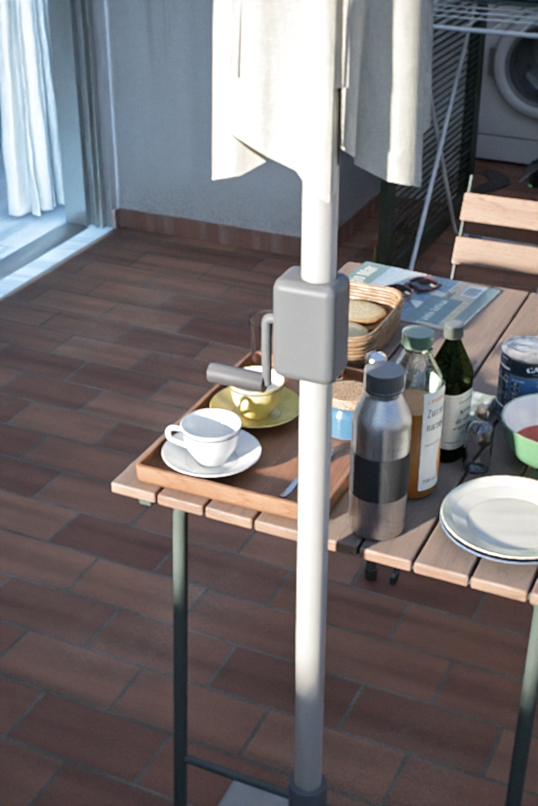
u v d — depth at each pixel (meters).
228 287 4.106
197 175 4.397
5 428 3.254
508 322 2.125
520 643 2.471
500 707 2.306
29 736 2.239
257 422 1.786
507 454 1.725
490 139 5.295
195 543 2.783
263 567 2.701
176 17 4.154
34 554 2.745
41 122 4.554
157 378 3.513
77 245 4.454
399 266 4.140
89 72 4.345
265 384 1.390
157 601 2.594
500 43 5.051
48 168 4.648
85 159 4.521
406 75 1.130
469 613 2.557
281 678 2.379
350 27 1.083
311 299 1.286
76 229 4.589
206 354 3.652
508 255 2.576
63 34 4.295
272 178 4.270
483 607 2.575
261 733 2.246
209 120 4.275
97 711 2.297
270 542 2.786
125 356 3.640
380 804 2.094
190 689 2.351
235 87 1.138
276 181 4.268
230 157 1.189
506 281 4.152
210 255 4.366
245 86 1.136
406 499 1.539
